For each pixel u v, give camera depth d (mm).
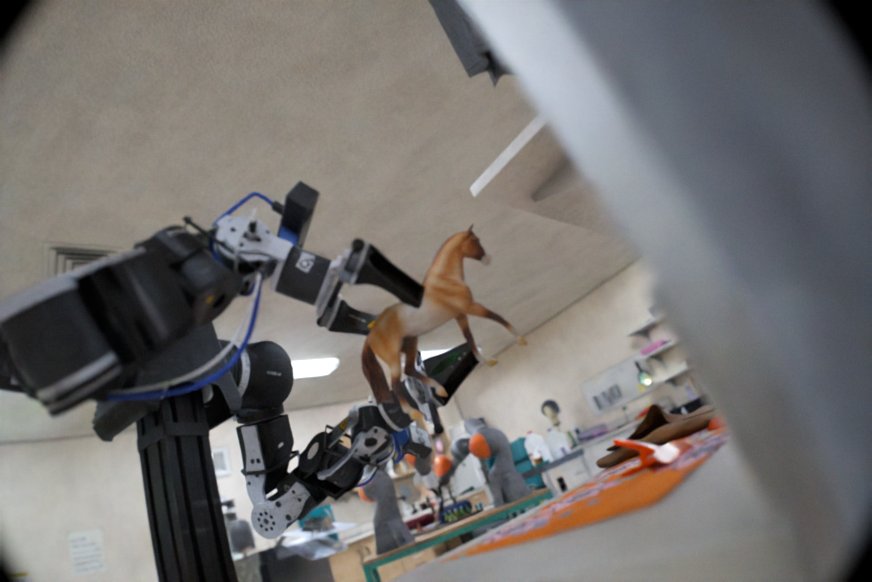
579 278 4560
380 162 2091
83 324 274
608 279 4919
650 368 4533
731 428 137
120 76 1291
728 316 105
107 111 1371
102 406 483
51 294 256
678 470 316
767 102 52
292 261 458
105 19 1122
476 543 397
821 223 64
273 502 638
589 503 356
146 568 3352
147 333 313
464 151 2233
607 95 129
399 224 2588
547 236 3429
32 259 1765
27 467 3173
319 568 2940
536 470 2999
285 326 3192
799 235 67
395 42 1569
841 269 62
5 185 1412
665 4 83
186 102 1469
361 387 5196
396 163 2135
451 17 532
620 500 299
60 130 1349
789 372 71
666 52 84
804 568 116
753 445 99
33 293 248
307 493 623
